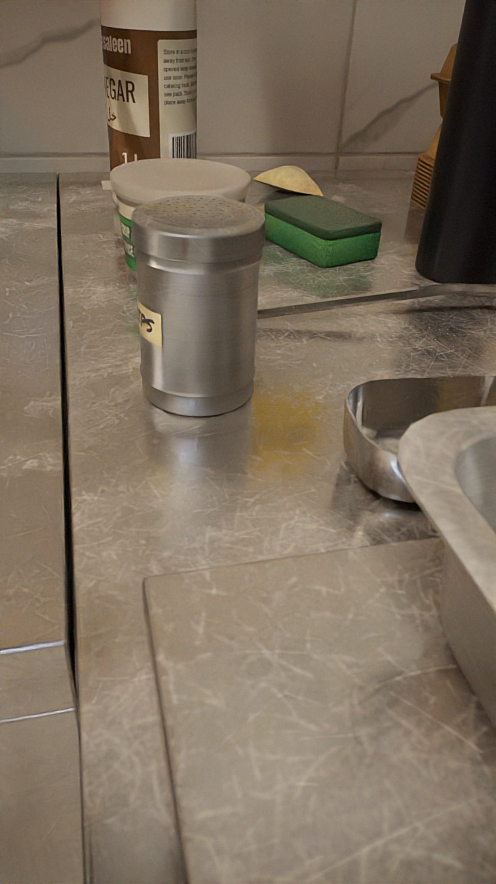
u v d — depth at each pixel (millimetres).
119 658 239
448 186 512
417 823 168
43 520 296
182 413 368
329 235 549
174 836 191
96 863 184
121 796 200
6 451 336
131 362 417
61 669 251
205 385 358
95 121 771
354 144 855
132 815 195
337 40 782
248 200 723
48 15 705
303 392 397
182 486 320
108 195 713
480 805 172
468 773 179
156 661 204
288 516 306
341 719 190
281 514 307
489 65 459
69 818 310
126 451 341
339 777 177
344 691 198
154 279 331
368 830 166
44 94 745
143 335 358
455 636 197
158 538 290
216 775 176
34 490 312
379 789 175
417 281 552
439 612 224
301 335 459
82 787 202
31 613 254
